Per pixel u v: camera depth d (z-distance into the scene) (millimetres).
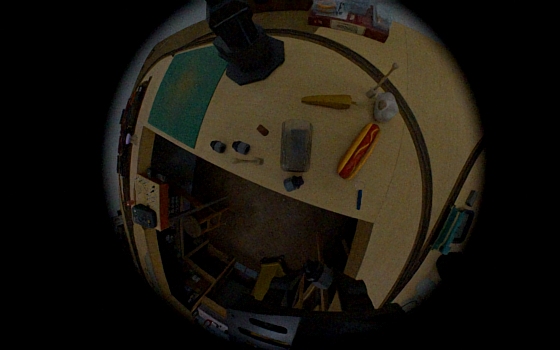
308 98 239
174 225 954
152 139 475
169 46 389
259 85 275
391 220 222
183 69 335
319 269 116
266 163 270
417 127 206
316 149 253
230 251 1472
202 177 1537
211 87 299
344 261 1030
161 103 356
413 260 200
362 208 236
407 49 205
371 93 214
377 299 215
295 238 1314
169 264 1088
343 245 1135
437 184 200
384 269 219
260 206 1382
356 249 280
